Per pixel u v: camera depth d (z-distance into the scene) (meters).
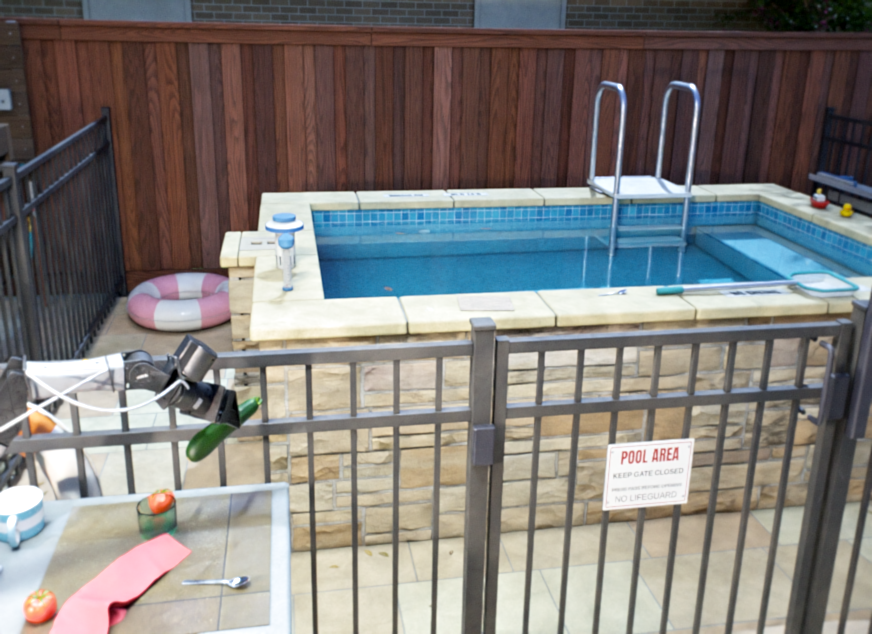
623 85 6.639
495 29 6.273
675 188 5.422
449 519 3.469
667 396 2.177
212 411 1.713
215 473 3.941
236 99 6.124
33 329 4.032
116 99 5.992
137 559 1.681
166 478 3.892
